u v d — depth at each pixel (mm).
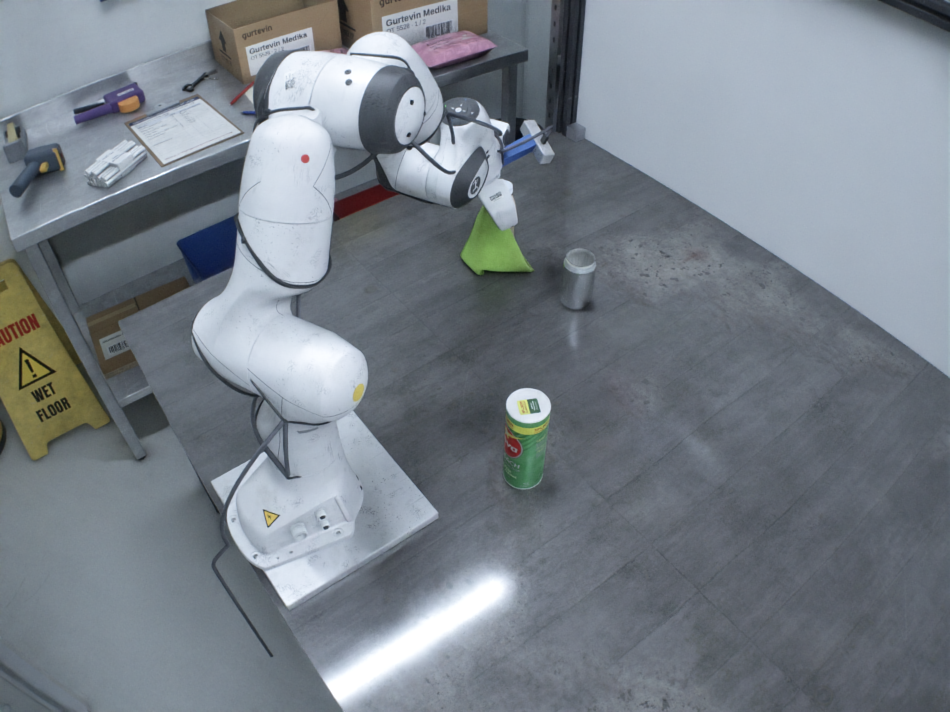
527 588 1050
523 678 954
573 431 1252
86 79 1878
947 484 1142
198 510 2003
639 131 1764
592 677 951
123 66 1926
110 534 1941
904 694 893
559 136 1953
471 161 1158
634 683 942
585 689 940
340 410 849
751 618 1000
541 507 1147
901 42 1093
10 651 1231
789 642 969
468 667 967
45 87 1812
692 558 1075
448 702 932
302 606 1032
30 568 1851
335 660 974
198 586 1836
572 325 1433
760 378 1328
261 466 1067
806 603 1010
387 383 1335
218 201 2424
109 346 2099
